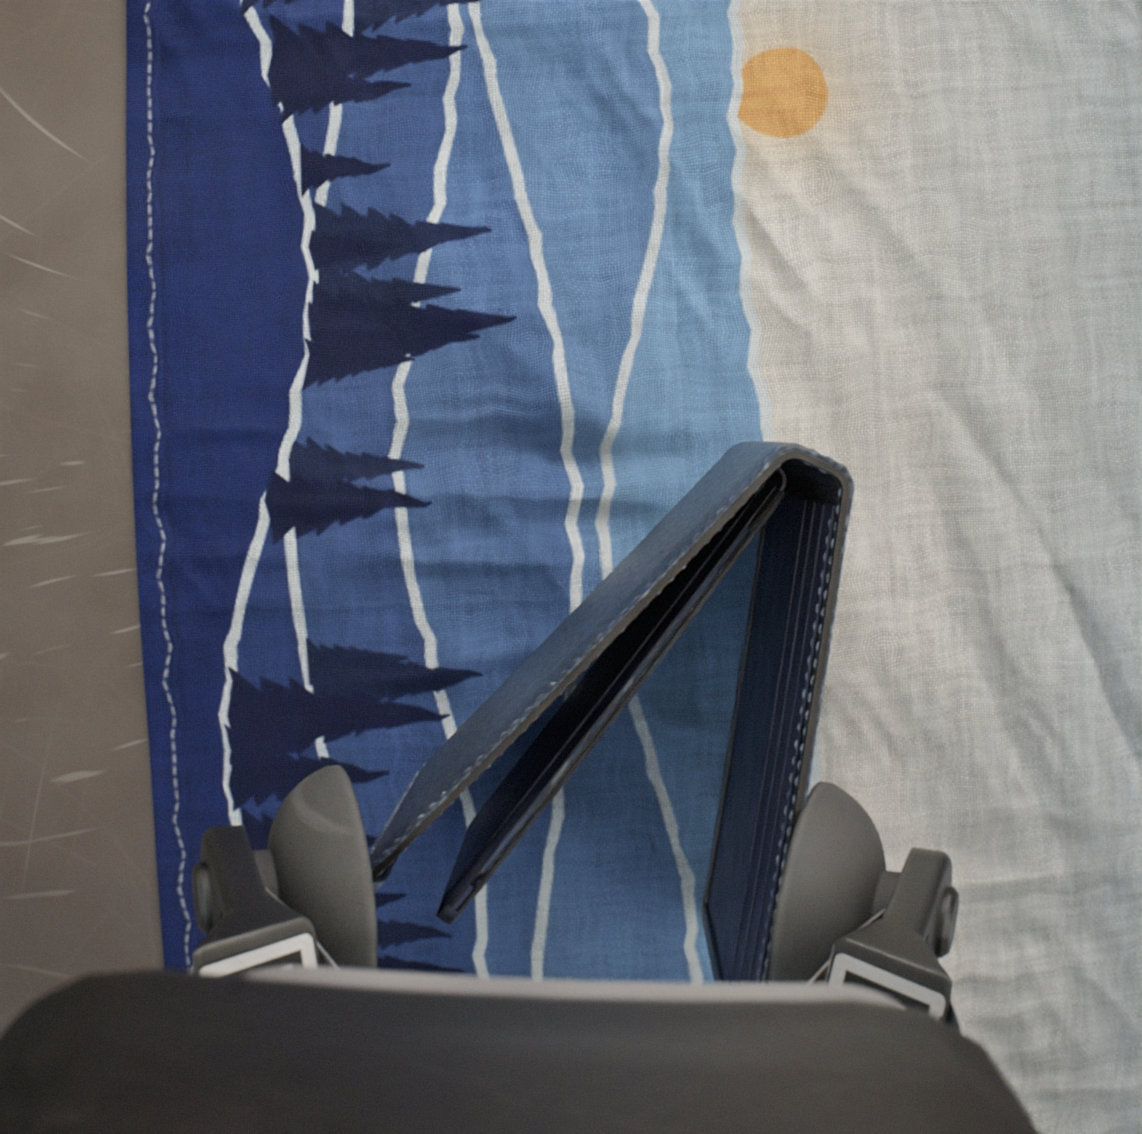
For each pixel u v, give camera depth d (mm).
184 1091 55
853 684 317
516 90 339
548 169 336
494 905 311
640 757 316
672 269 332
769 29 340
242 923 199
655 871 311
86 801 316
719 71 339
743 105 338
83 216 337
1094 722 315
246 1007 64
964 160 335
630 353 329
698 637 319
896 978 195
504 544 323
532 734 317
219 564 323
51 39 344
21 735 319
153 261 334
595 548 323
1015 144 336
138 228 336
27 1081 55
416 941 310
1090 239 332
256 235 335
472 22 342
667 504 324
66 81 342
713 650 319
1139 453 324
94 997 65
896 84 338
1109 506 322
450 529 324
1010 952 307
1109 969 306
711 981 307
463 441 327
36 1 345
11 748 318
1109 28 340
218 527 325
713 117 337
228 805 315
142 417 329
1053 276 331
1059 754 314
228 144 338
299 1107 55
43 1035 60
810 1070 60
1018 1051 303
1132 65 338
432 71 340
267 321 332
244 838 225
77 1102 53
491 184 336
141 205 336
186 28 342
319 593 322
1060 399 326
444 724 317
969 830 312
